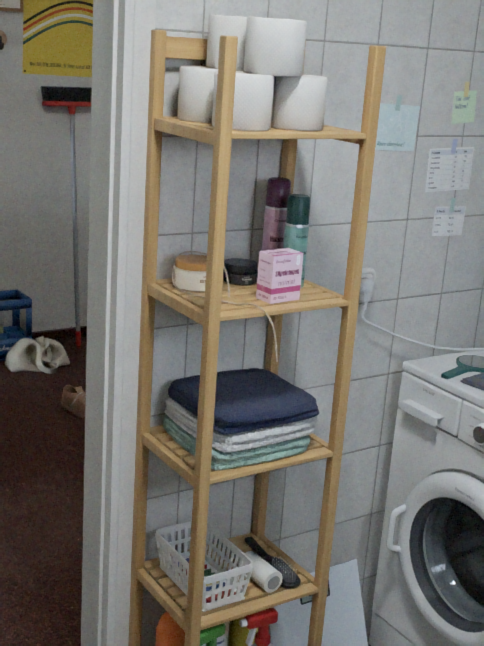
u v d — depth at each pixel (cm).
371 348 234.2
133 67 177.4
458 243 240.3
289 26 165.0
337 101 206.8
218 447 185.1
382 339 235.4
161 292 185.7
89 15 452.8
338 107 207.4
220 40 157.3
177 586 204.4
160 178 188.5
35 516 317.7
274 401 191.9
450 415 222.8
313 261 216.1
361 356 233.2
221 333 207.8
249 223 203.4
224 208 165.1
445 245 237.9
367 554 255.9
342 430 196.8
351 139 182.5
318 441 202.5
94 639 220.1
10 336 460.9
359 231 183.6
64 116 460.7
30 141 455.1
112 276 190.2
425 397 229.4
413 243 231.7
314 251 215.4
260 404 189.6
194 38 180.8
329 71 203.3
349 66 205.8
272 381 202.5
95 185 192.5
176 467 188.4
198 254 198.6
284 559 218.6
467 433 218.7
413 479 237.2
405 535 235.6
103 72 183.7
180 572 201.2
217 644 217.7
